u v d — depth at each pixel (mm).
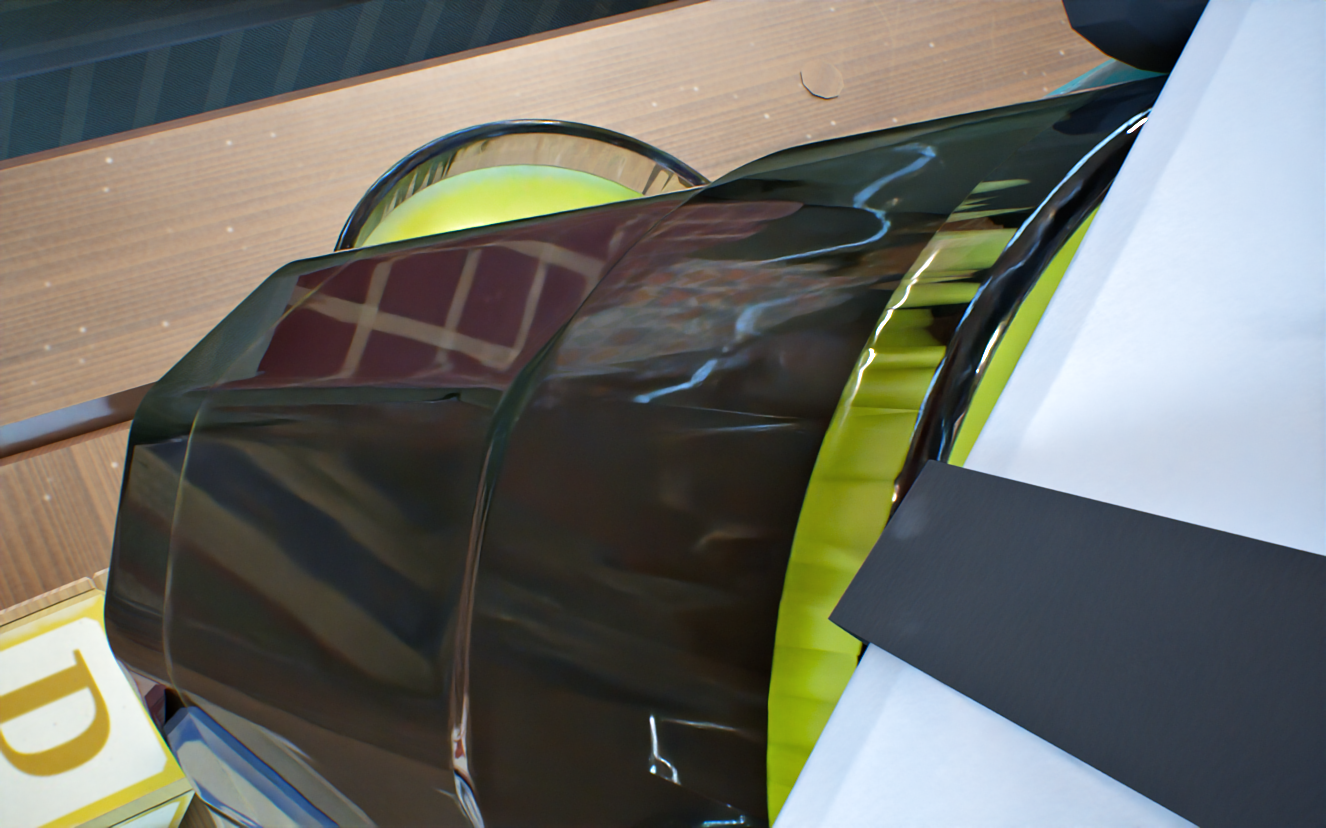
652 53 577
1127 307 100
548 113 559
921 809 92
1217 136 102
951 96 601
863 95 592
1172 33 161
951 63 607
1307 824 60
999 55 613
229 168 525
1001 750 90
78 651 415
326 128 538
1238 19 106
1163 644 74
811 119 584
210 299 509
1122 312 100
